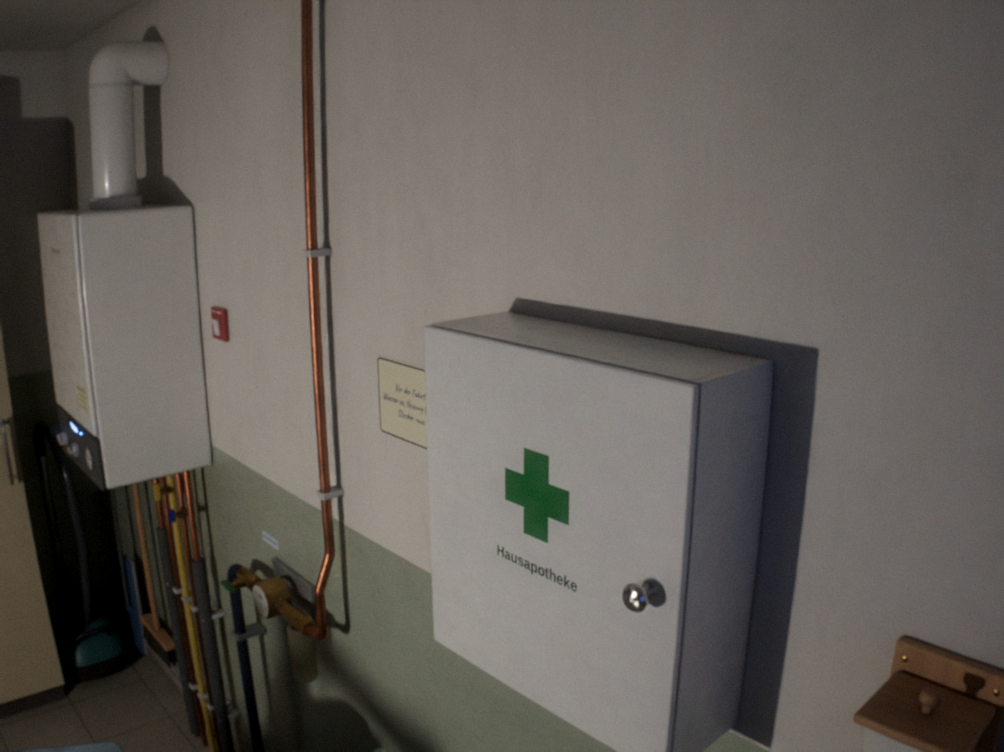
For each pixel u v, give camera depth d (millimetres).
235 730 2638
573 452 1002
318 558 1913
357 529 1752
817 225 891
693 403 861
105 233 1997
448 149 1337
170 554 2625
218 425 2244
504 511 1117
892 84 797
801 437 949
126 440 2125
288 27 1659
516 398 1063
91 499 3400
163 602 2983
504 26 1198
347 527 1781
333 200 1619
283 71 1697
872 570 901
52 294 2210
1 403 2594
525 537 1093
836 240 877
